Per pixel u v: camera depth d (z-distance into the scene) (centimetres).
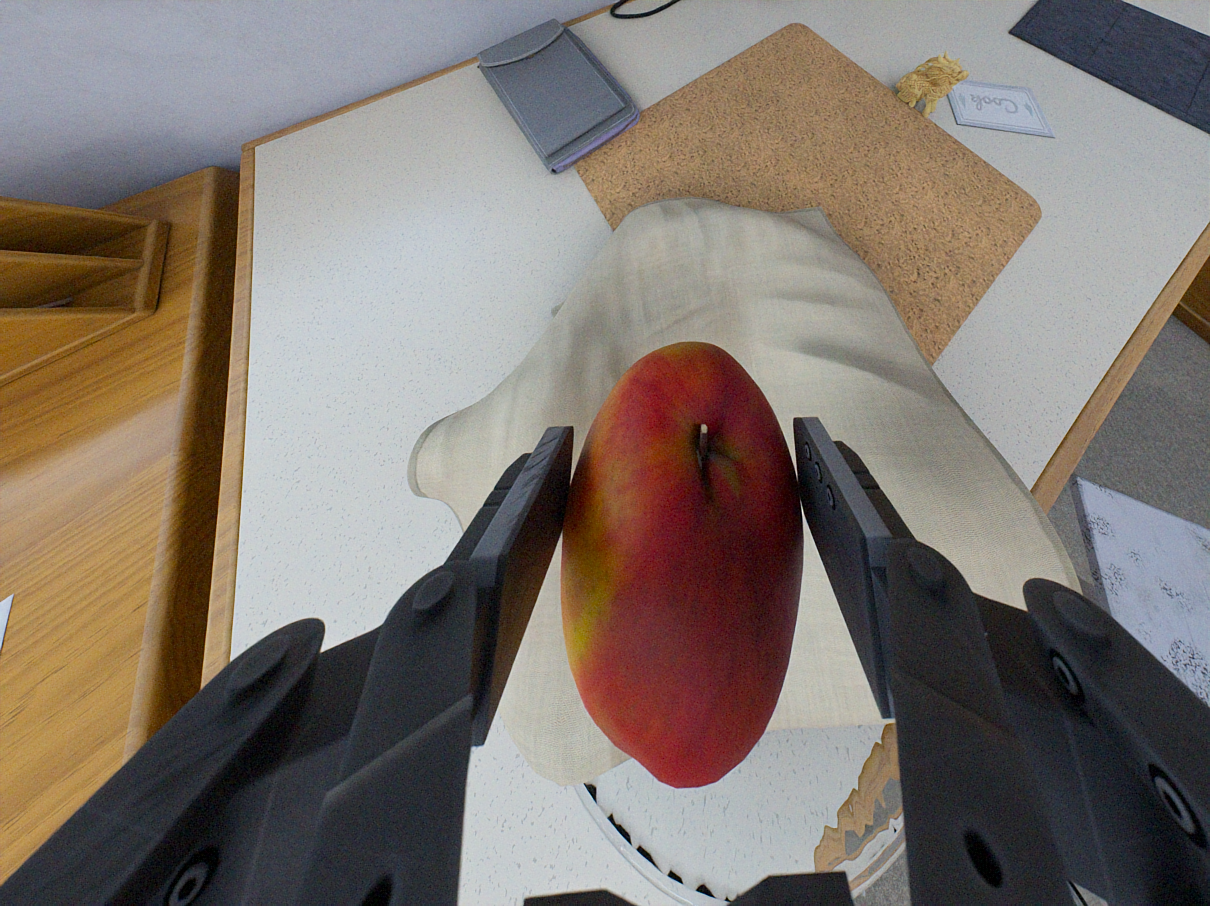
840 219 31.5
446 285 28.1
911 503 14.5
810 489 8.5
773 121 37.1
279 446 23.0
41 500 22.6
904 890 54.7
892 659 5.6
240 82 31.9
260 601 19.8
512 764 17.4
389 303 27.4
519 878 16.1
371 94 39.3
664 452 7.9
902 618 5.0
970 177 34.1
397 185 32.5
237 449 22.9
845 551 6.7
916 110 38.4
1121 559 30.3
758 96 38.9
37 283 25.2
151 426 24.3
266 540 21.0
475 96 38.3
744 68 41.2
